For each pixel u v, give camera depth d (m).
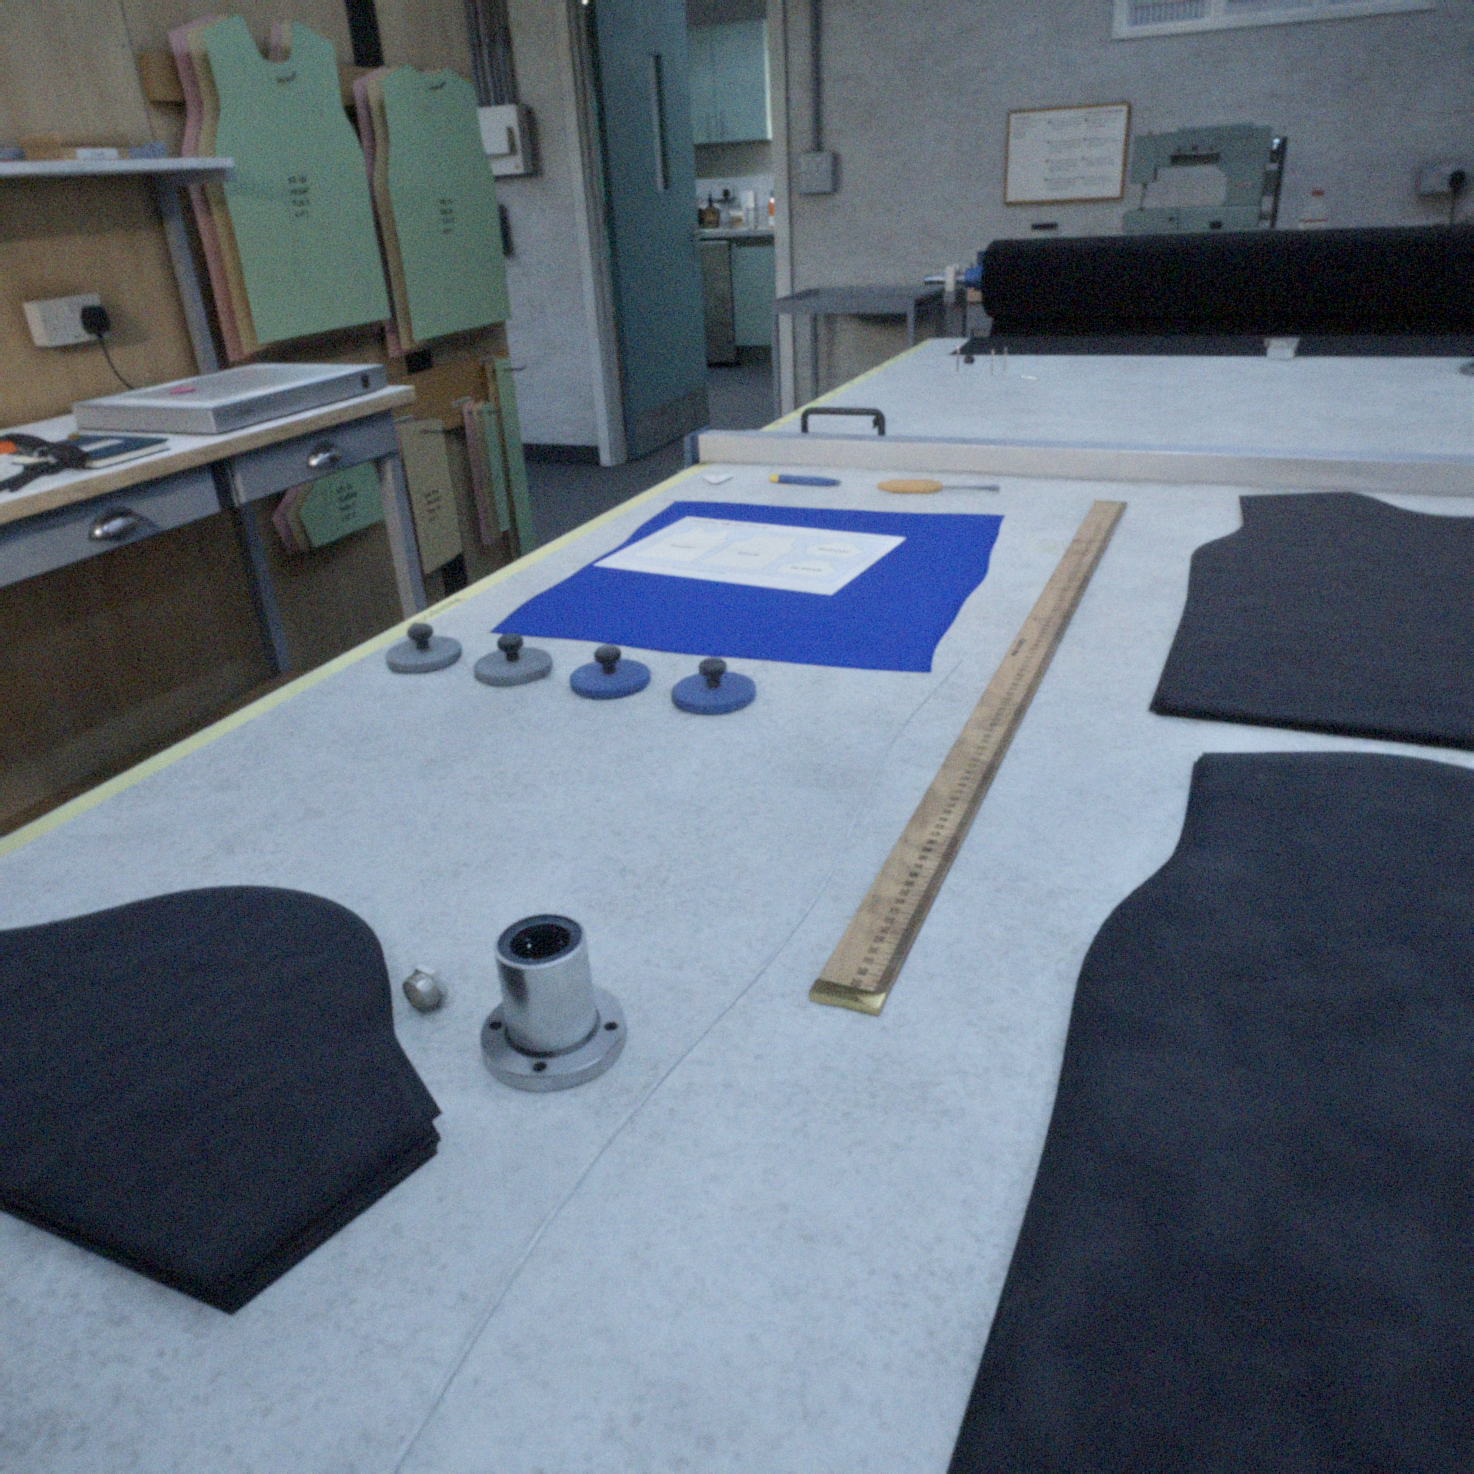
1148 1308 0.428
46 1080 0.559
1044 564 1.234
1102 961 0.612
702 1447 0.400
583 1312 0.450
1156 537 1.296
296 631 3.065
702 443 1.749
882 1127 0.527
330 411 2.262
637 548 1.366
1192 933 0.629
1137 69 4.138
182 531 2.695
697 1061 0.574
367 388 2.397
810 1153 0.516
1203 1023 0.565
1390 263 2.459
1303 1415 0.389
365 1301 0.460
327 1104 0.533
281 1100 0.537
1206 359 2.335
